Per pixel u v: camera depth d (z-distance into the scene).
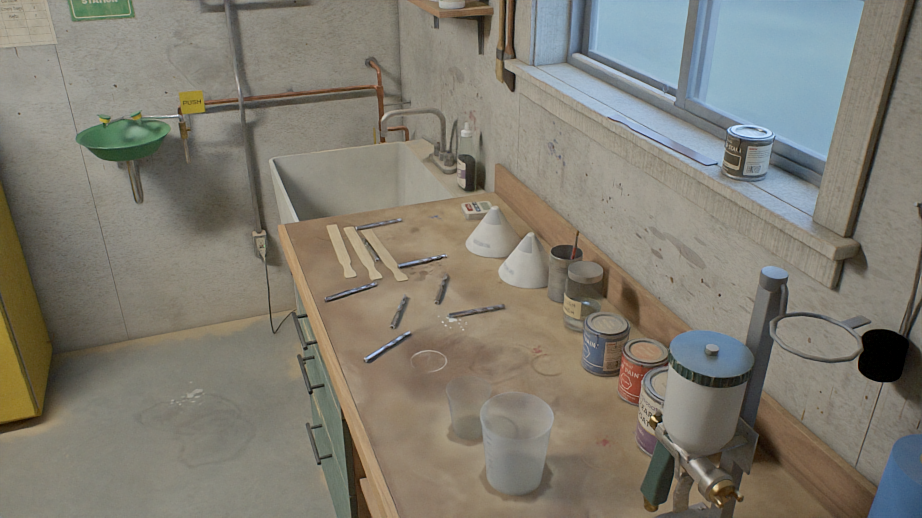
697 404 0.929
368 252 1.927
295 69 2.910
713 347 0.939
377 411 1.381
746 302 1.300
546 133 1.914
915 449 0.892
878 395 1.069
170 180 2.928
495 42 2.119
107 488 2.426
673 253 1.480
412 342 1.574
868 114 0.989
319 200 2.750
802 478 1.217
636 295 1.602
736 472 1.058
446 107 2.605
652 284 1.570
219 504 2.367
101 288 3.019
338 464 1.927
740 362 0.925
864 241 1.046
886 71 0.953
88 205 2.860
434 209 2.159
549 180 1.944
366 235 2.005
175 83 2.778
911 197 0.965
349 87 2.976
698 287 1.422
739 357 0.935
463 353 1.540
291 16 2.819
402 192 2.845
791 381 1.229
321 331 1.610
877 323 1.048
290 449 2.585
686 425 0.952
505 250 1.904
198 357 3.054
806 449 1.197
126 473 2.485
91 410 2.764
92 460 2.538
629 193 1.594
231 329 3.232
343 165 2.731
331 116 3.044
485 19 2.158
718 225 1.336
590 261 1.770
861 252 1.053
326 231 2.033
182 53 2.741
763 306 0.932
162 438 2.633
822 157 1.222
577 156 1.781
